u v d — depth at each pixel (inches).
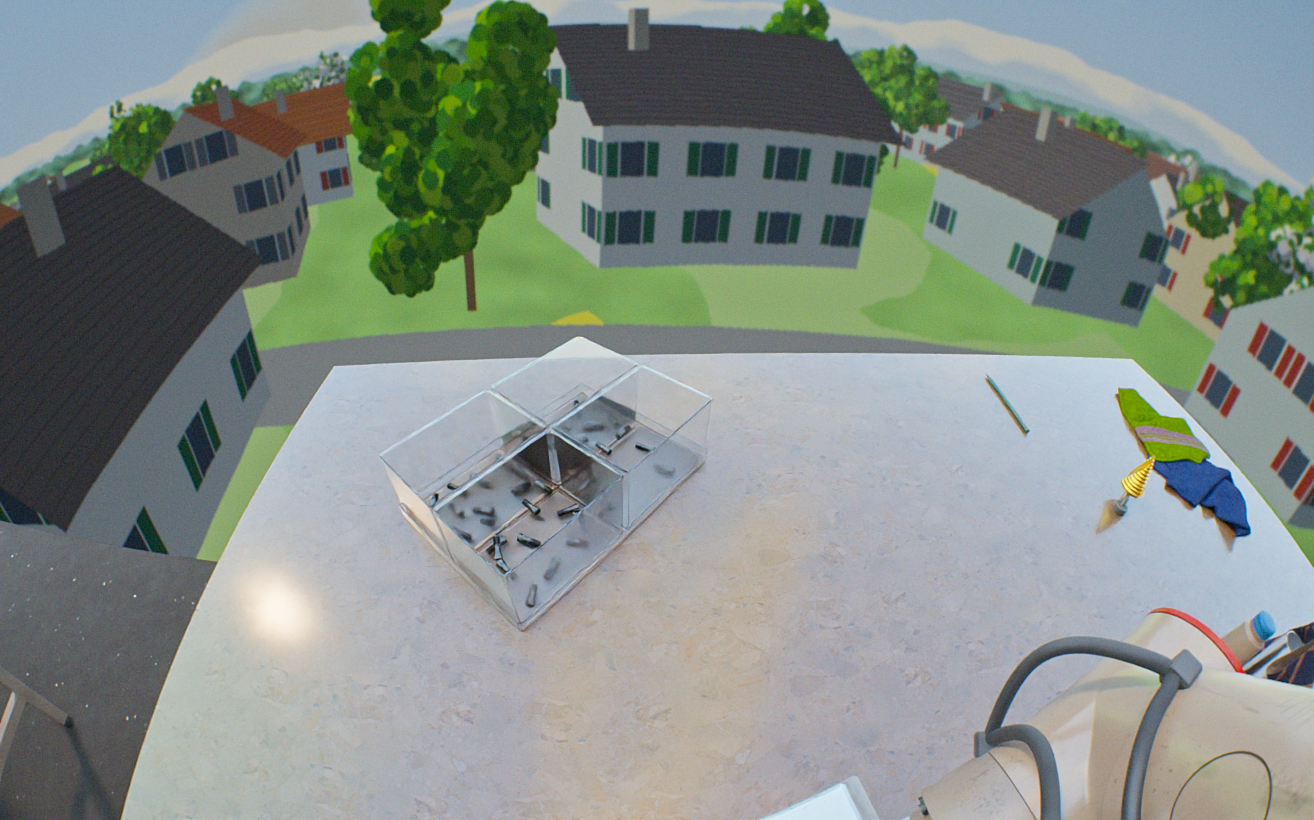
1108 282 244.56
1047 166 248.58
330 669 16.16
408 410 29.21
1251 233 147.86
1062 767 4.36
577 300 439.10
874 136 312.12
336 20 295.72
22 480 248.64
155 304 336.79
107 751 26.27
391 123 362.41
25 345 245.30
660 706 16.10
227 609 17.40
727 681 16.84
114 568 44.58
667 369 32.83
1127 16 153.56
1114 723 4.08
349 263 410.50
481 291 439.69
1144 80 168.93
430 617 18.60
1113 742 3.86
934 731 14.35
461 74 348.50
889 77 283.33
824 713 15.54
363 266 415.53
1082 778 4.02
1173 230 196.17
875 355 34.78
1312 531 120.30
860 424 28.57
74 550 44.92
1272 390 153.51
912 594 19.33
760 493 24.38
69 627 35.62
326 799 12.06
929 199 312.68
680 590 20.09
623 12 314.80
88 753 24.99
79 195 249.58
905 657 17.00
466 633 18.17
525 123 375.37
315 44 301.95
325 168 366.82
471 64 343.72
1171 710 3.21
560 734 15.17
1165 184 189.83
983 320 317.49
